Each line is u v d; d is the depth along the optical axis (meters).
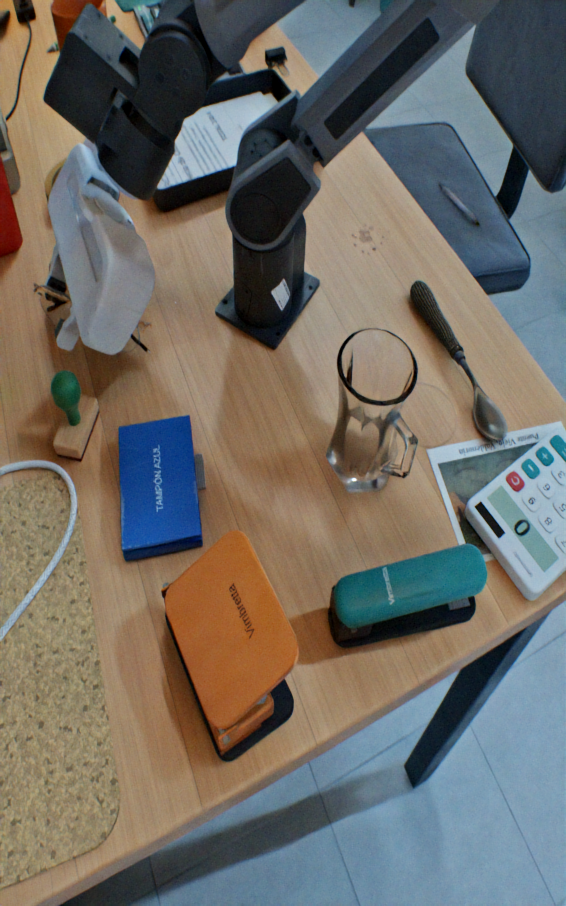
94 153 0.595
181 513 0.498
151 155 0.518
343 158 0.802
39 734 0.419
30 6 0.997
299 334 0.630
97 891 1.006
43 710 0.427
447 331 0.609
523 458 0.540
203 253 0.693
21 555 0.489
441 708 0.897
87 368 0.599
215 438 0.559
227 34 0.445
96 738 0.419
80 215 0.569
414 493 0.534
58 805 0.396
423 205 1.263
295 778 1.112
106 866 0.382
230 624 0.413
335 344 0.624
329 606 0.473
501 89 1.204
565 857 1.047
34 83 0.893
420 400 0.589
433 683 0.469
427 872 1.035
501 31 1.188
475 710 0.837
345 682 0.447
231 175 0.738
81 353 0.609
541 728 1.165
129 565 0.491
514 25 1.149
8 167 0.714
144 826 0.394
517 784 1.111
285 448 0.555
